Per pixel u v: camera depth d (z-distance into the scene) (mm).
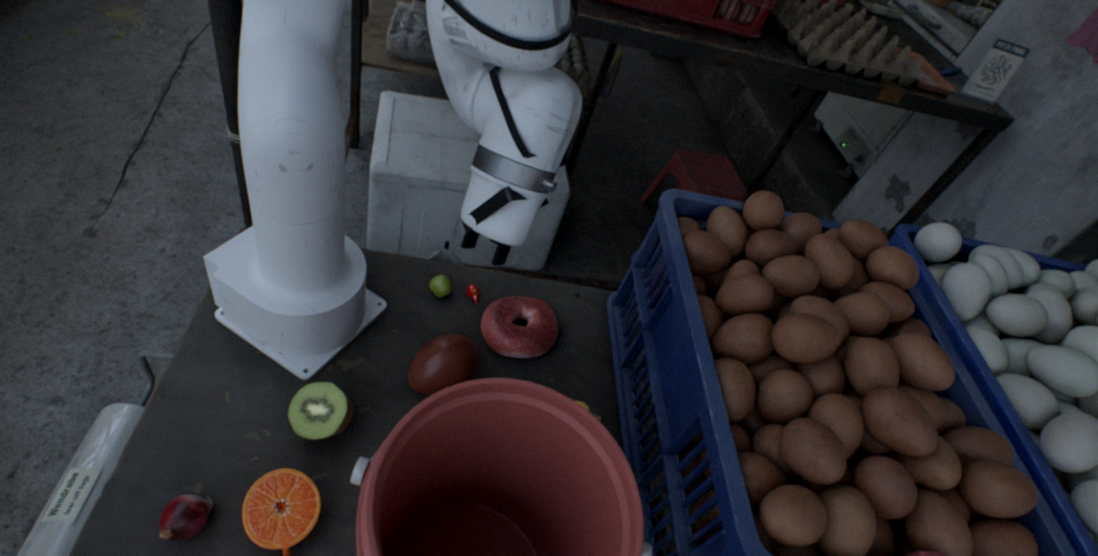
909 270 557
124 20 2219
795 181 2184
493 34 416
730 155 2664
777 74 1200
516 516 520
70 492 513
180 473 488
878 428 432
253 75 438
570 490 440
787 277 547
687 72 3201
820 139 2372
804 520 377
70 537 492
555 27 422
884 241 595
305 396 530
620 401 637
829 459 395
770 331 498
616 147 2487
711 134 2789
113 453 545
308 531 465
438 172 1546
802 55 1231
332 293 562
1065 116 1285
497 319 655
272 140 419
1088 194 1224
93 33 2116
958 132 1548
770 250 572
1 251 1430
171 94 1995
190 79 2076
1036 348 563
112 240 1535
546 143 497
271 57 447
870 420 437
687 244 577
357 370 597
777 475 425
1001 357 573
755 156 2467
